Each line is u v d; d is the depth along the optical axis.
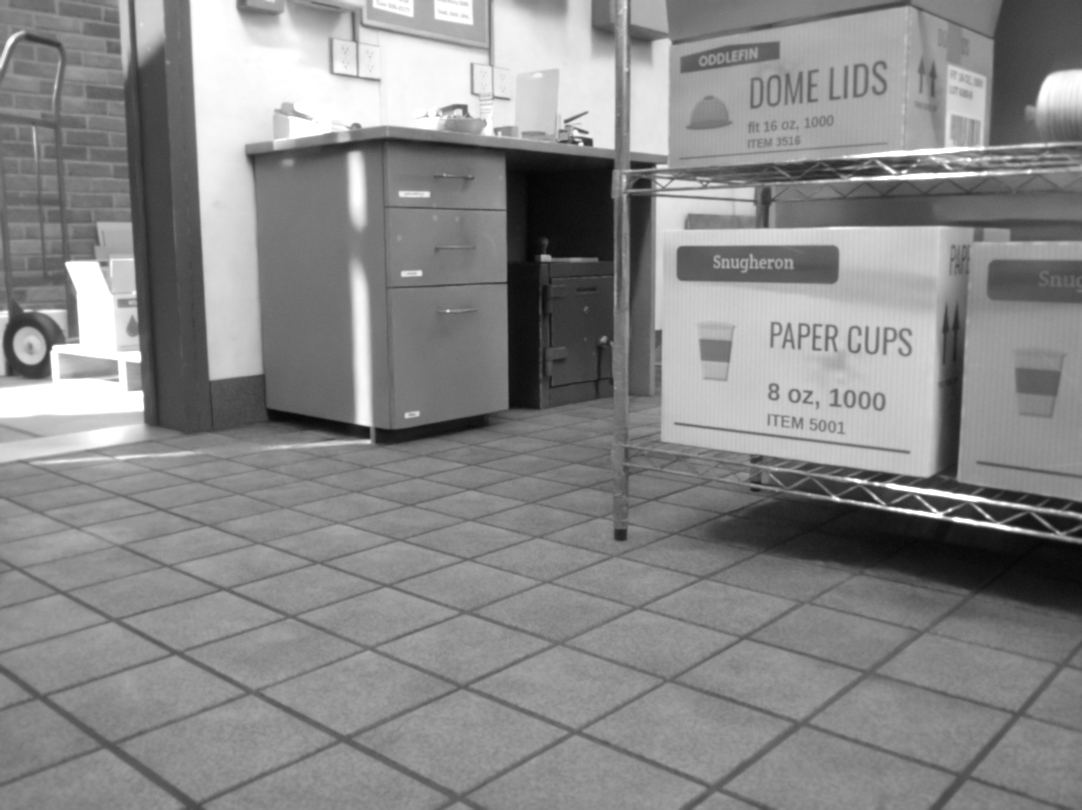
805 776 0.891
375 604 1.335
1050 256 1.196
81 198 4.877
